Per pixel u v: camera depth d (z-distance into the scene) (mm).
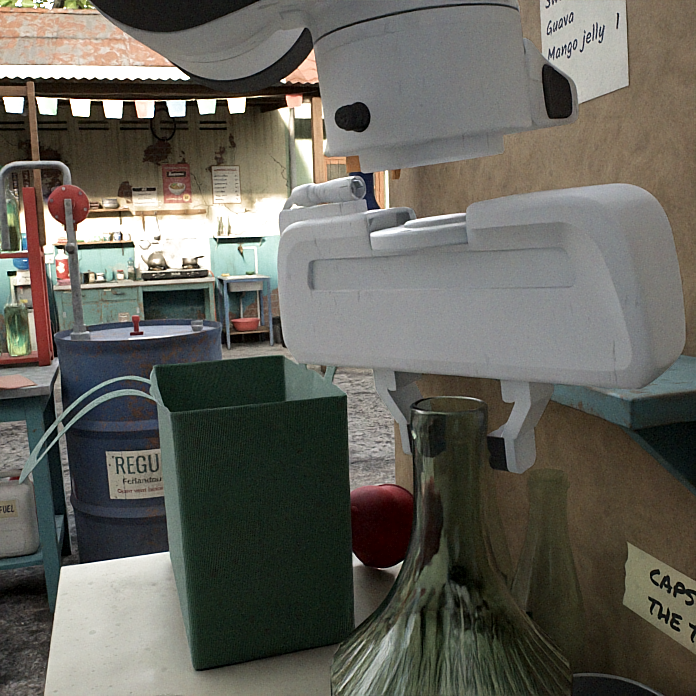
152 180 7912
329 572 678
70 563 2740
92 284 7324
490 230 281
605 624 562
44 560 2329
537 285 286
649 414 352
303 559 667
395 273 333
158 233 8008
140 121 7839
